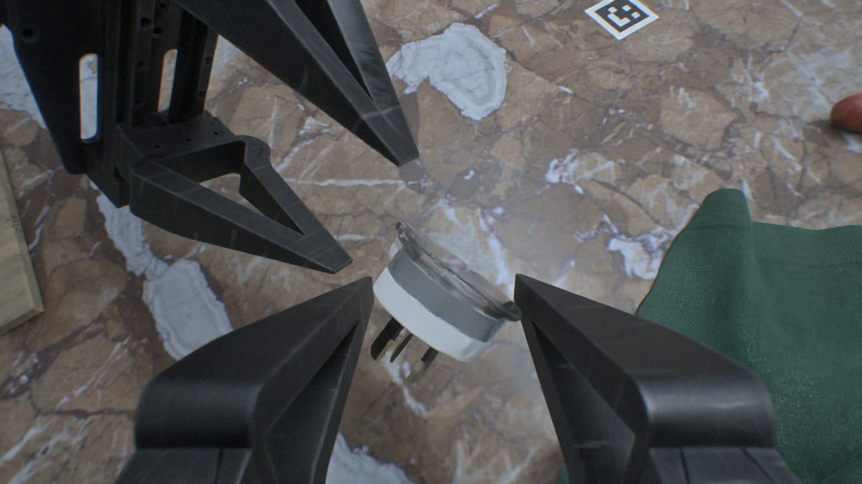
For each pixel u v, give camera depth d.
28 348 0.277
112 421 0.254
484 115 0.320
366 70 0.122
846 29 0.324
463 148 0.310
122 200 0.181
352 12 0.124
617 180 0.290
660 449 0.068
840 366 0.210
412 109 0.328
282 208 0.163
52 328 0.281
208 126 0.177
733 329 0.225
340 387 0.115
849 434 0.198
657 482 0.065
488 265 0.273
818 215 0.268
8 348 0.278
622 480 0.077
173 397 0.071
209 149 0.171
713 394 0.068
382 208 0.296
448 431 0.237
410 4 0.374
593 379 0.087
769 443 0.067
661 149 0.296
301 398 0.112
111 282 0.291
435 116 0.324
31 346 0.277
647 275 0.262
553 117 0.314
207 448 0.071
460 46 0.350
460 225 0.286
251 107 0.342
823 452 0.198
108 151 0.167
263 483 0.075
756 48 0.324
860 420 0.200
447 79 0.337
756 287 0.229
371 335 0.262
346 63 0.124
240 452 0.070
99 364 0.269
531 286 0.126
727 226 0.248
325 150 0.320
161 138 0.162
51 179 0.330
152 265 0.293
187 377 0.074
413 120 0.324
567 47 0.340
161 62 0.174
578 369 0.094
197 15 0.108
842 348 0.216
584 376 0.091
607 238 0.274
